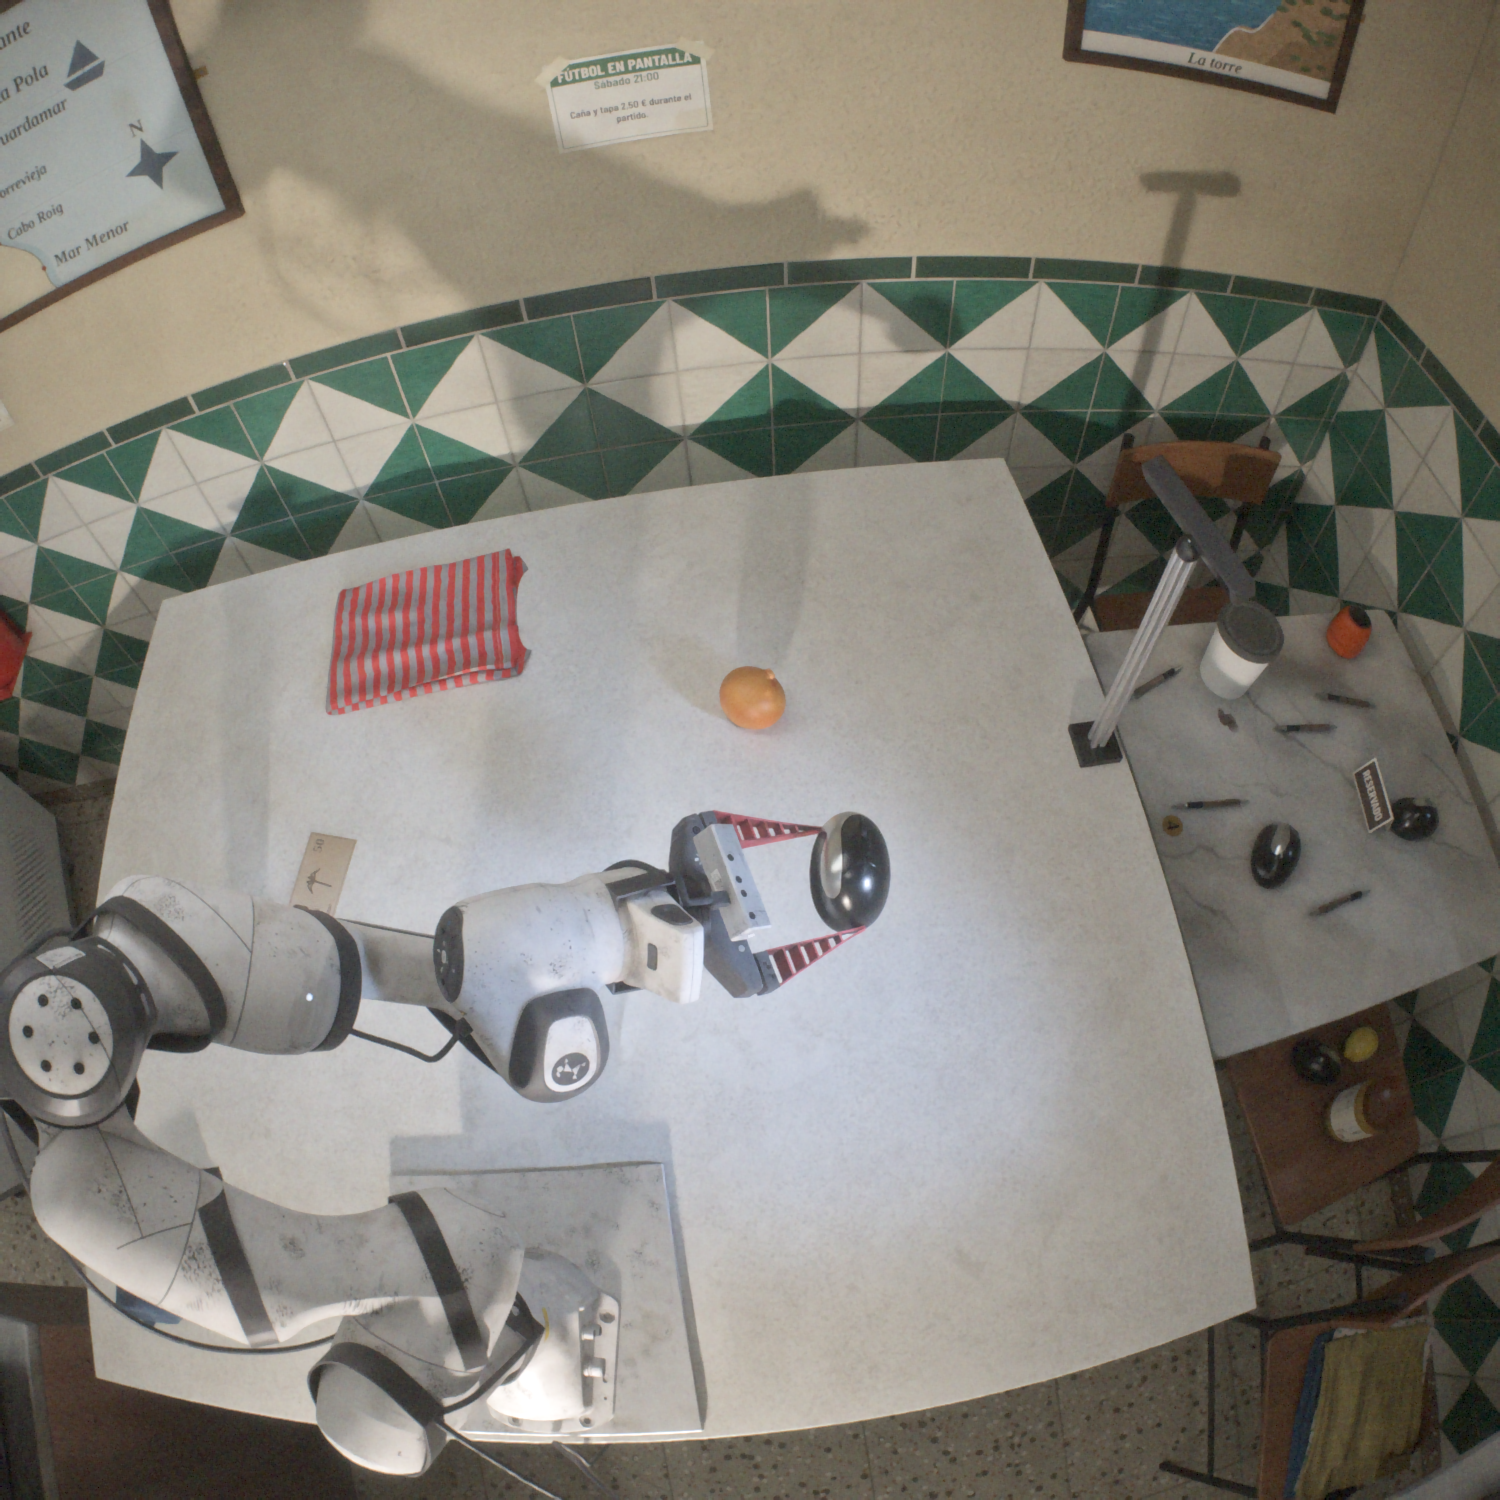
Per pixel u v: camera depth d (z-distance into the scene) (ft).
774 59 2.958
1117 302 4.299
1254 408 5.030
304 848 3.622
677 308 4.168
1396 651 4.493
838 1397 2.534
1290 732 4.252
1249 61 2.790
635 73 2.940
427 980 2.331
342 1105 3.084
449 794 3.723
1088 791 3.616
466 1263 1.707
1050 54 2.929
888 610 4.087
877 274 4.103
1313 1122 4.119
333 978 1.826
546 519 4.460
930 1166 2.942
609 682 3.956
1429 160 3.113
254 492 4.643
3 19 1.676
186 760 3.872
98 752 6.554
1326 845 3.932
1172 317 4.382
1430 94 2.725
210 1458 3.085
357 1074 3.146
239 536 4.914
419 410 4.440
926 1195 2.891
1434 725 4.235
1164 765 4.192
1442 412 3.932
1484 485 3.739
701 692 3.911
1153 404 5.009
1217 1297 2.579
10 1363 2.180
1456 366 3.673
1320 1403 3.192
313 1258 1.520
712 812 2.652
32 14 1.727
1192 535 2.490
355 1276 1.549
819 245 3.918
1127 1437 4.430
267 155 2.847
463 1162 2.987
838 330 4.414
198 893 1.667
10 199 2.425
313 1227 1.603
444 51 2.653
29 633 5.029
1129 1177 2.857
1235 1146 5.411
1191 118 3.175
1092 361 4.693
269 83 2.527
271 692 4.035
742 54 2.921
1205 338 4.515
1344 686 4.381
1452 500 4.068
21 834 5.788
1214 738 4.253
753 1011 3.250
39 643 5.197
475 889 3.513
